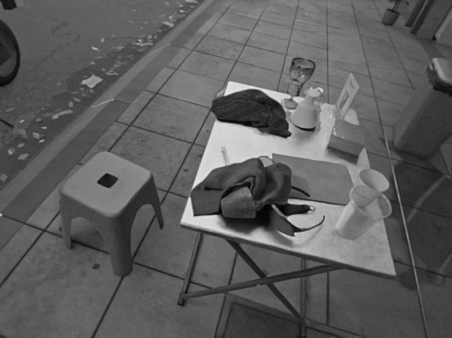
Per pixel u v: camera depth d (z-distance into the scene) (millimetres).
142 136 1754
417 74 2979
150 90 2106
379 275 695
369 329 1144
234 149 924
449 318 1214
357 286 1266
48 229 1259
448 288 1313
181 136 1801
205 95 2153
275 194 720
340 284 1263
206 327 1075
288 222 692
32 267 1137
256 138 976
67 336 992
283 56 2817
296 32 3323
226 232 710
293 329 1109
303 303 1162
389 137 2099
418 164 1926
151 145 1711
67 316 1036
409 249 1444
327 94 2413
